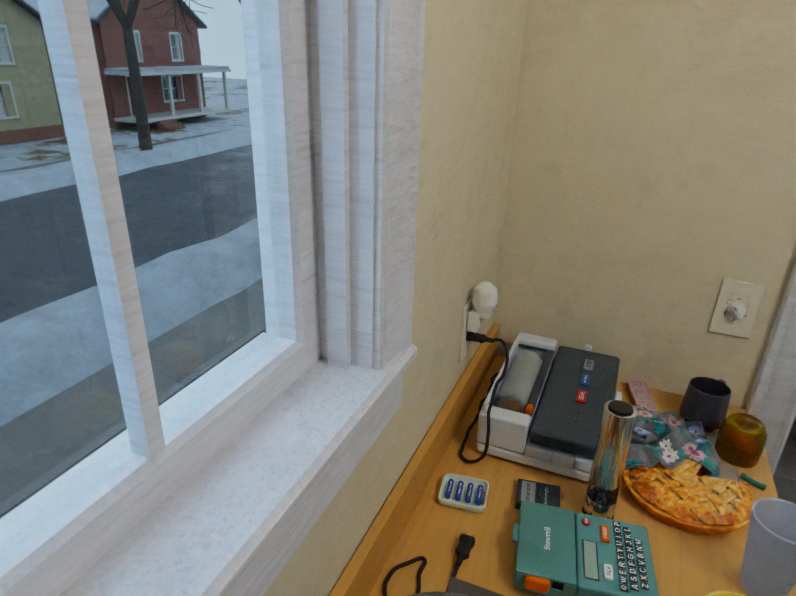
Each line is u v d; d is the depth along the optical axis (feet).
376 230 2.196
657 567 2.978
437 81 2.544
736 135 3.701
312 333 2.413
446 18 2.504
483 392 4.425
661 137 3.869
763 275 3.942
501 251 4.609
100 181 1.346
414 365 3.005
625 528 3.027
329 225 2.208
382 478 2.853
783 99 3.539
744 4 3.443
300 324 2.325
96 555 1.522
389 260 2.298
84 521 1.474
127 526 1.609
